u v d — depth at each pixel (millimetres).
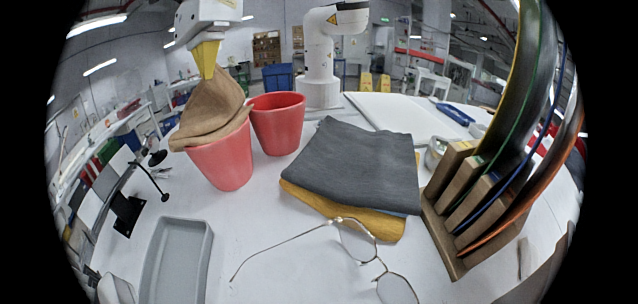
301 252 152
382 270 128
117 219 111
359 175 201
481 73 9460
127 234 103
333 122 315
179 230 146
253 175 249
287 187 209
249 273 126
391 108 455
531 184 59
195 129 164
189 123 189
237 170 202
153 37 2673
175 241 132
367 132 290
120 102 1983
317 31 330
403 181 184
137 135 1431
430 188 181
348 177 201
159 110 3628
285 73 2752
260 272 129
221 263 129
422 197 190
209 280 108
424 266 120
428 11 2729
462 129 393
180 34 116
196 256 125
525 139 94
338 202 177
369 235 123
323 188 181
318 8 297
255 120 236
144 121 2965
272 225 179
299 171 196
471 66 2414
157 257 101
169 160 273
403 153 232
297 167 201
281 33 4201
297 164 206
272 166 268
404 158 222
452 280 91
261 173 253
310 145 246
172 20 2908
